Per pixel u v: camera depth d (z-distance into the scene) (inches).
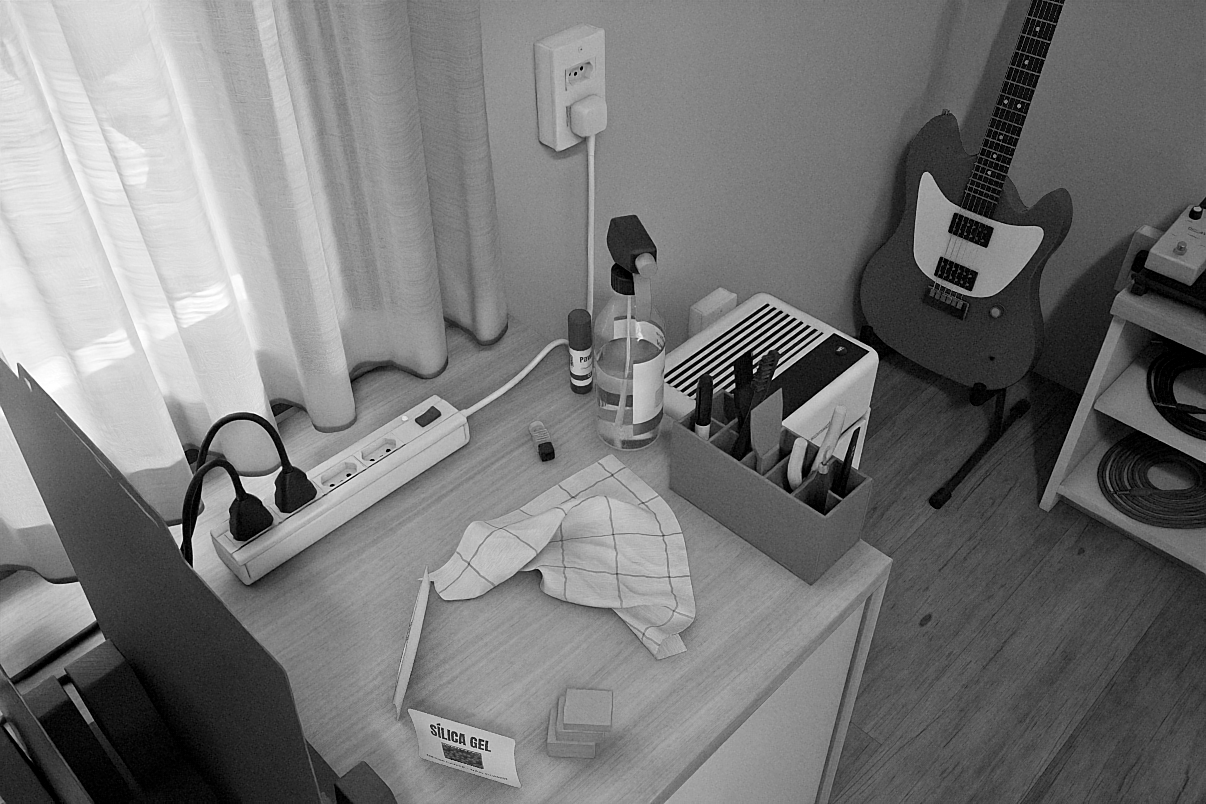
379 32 32.97
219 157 33.98
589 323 42.04
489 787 31.29
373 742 32.42
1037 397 78.40
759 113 58.24
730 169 58.80
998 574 66.15
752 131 58.59
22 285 31.35
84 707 33.43
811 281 72.73
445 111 37.61
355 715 33.12
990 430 75.82
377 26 32.83
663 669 34.26
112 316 30.95
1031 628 63.10
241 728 22.71
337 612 36.07
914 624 63.40
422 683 33.96
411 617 35.05
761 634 35.23
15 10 28.43
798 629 35.36
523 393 44.36
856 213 72.77
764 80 57.07
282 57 33.79
